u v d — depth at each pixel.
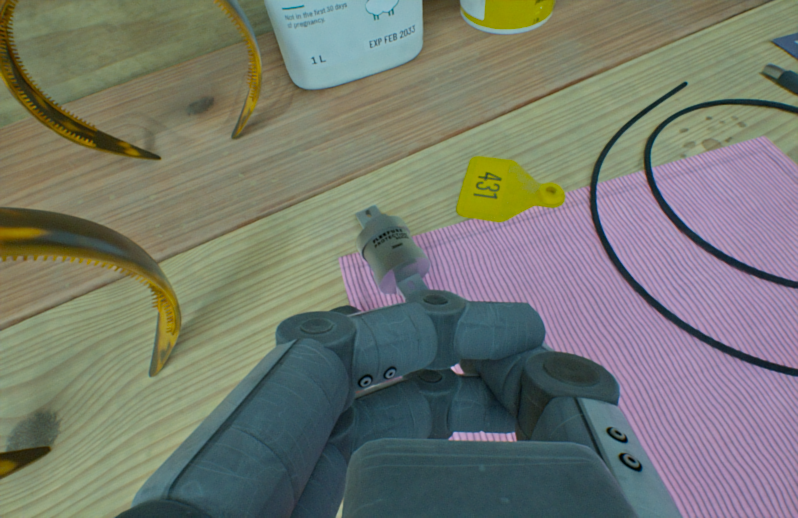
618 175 0.248
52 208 0.277
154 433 0.193
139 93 0.338
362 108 0.303
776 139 0.252
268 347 0.210
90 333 0.224
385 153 0.276
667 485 0.161
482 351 0.105
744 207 0.225
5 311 0.237
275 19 0.273
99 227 0.146
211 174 0.281
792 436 0.166
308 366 0.075
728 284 0.202
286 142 0.291
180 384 0.204
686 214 0.226
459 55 0.326
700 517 0.155
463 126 0.284
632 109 0.277
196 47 0.361
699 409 0.174
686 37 0.313
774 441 0.165
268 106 0.314
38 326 0.230
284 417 0.063
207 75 0.343
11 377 0.215
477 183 0.250
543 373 0.093
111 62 0.341
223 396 0.199
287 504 0.057
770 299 0.196
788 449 0.163
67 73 0.333
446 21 0.353
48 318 0.232
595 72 0.303
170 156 0.294
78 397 0.206
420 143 0.279
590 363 0.098
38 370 0.215
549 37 0.328
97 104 0.335
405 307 0.102
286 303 0.223
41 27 0.303
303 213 0.255
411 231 0.240
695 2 0.335
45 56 0.318
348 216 0.251
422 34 0.319
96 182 0.287
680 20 0.324
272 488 0.054
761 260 0.207
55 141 0.315
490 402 0.110
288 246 0.243
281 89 0.324
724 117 0.265
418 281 0.200
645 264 0.212
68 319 0.230
